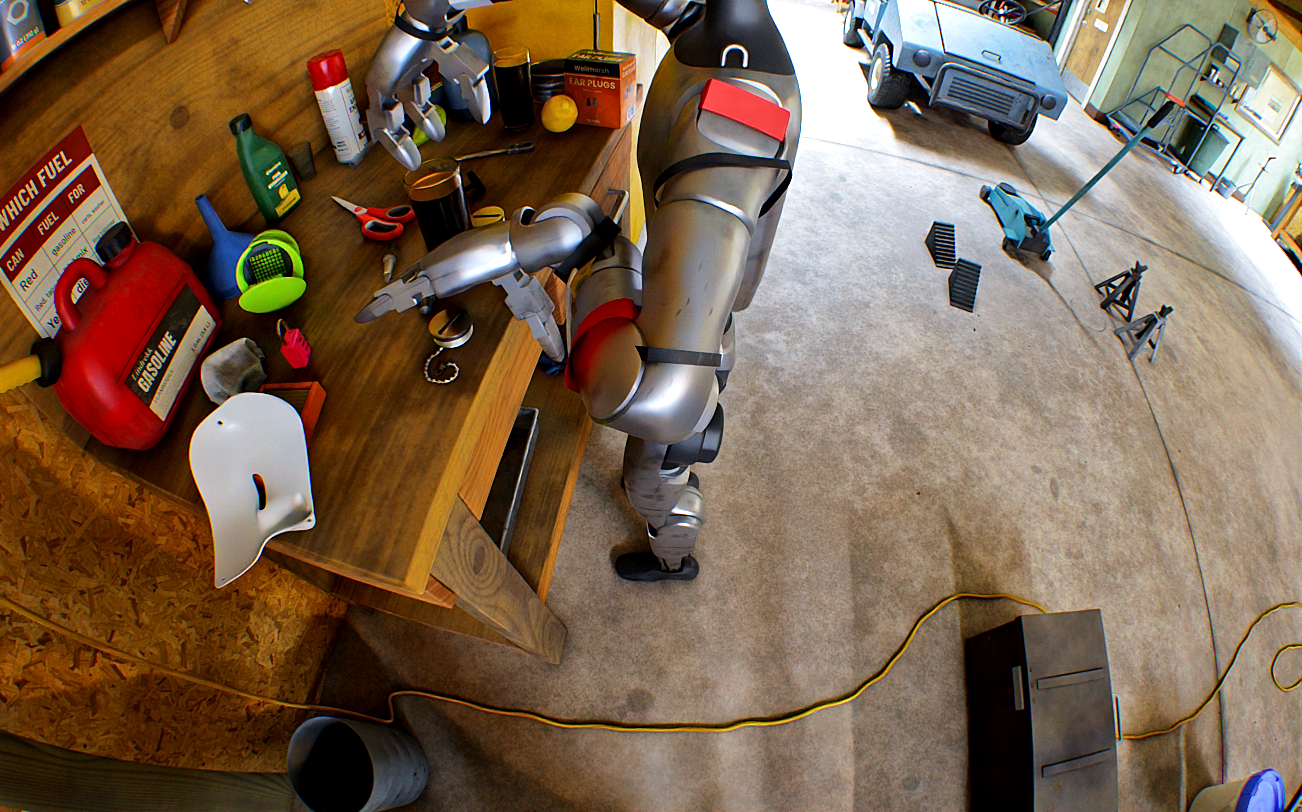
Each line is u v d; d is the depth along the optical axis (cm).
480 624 93.2
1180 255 260.7
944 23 242.0
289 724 81.8
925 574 127.4
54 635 29.0
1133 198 301.2
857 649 115.4
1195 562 128.9
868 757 99.8
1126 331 188.7
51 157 23.6
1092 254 233.9
